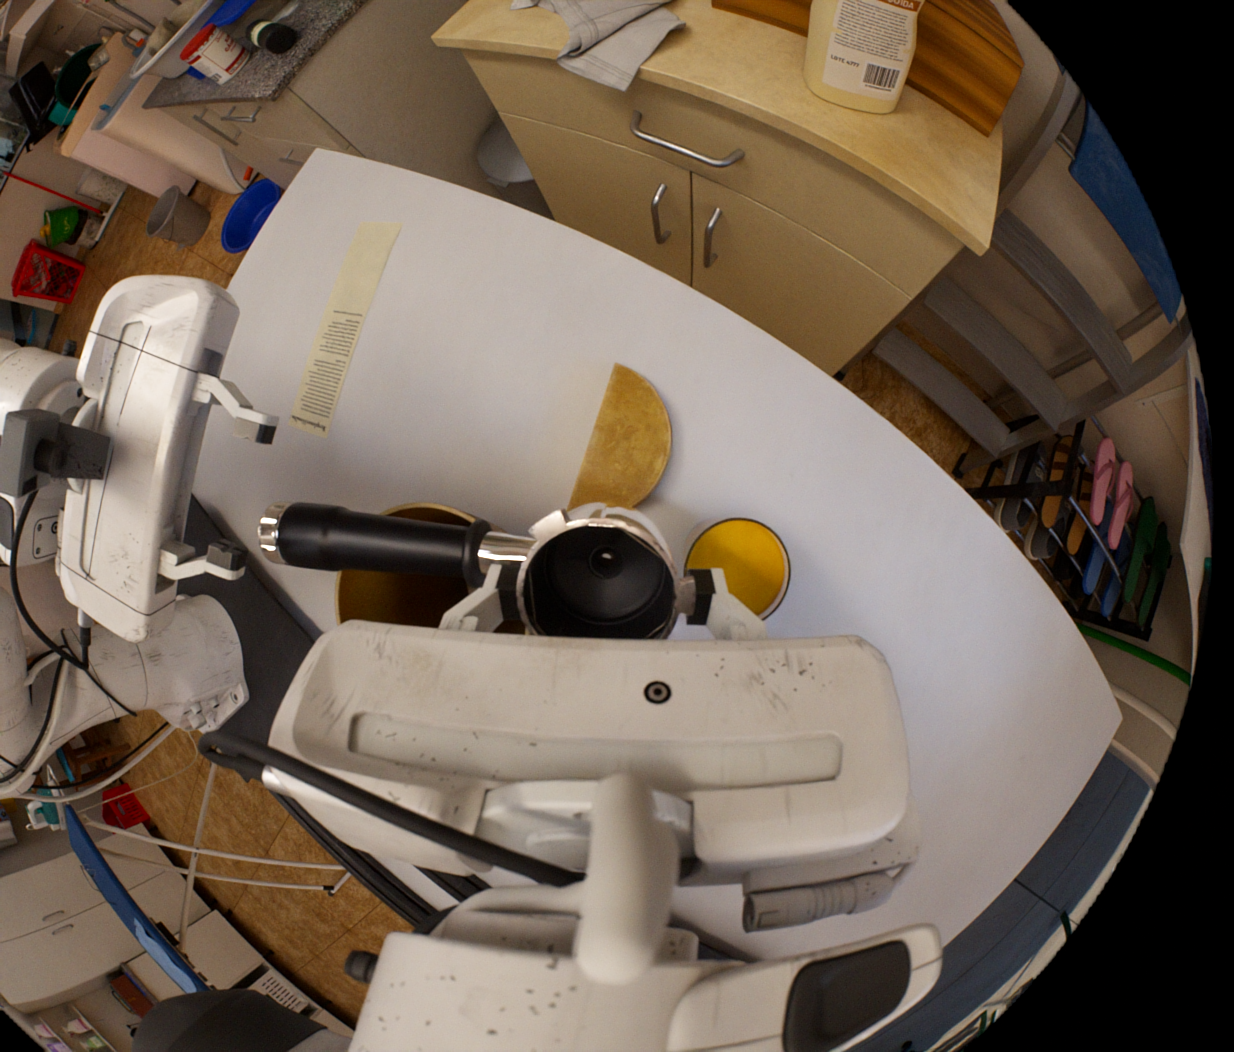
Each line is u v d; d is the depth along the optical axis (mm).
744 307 731
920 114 221
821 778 97
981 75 127
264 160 1093
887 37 148
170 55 603
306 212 569
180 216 1695
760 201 439
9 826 1271
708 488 398
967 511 306
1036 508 598
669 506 410
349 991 1589
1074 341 399
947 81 172
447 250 488
